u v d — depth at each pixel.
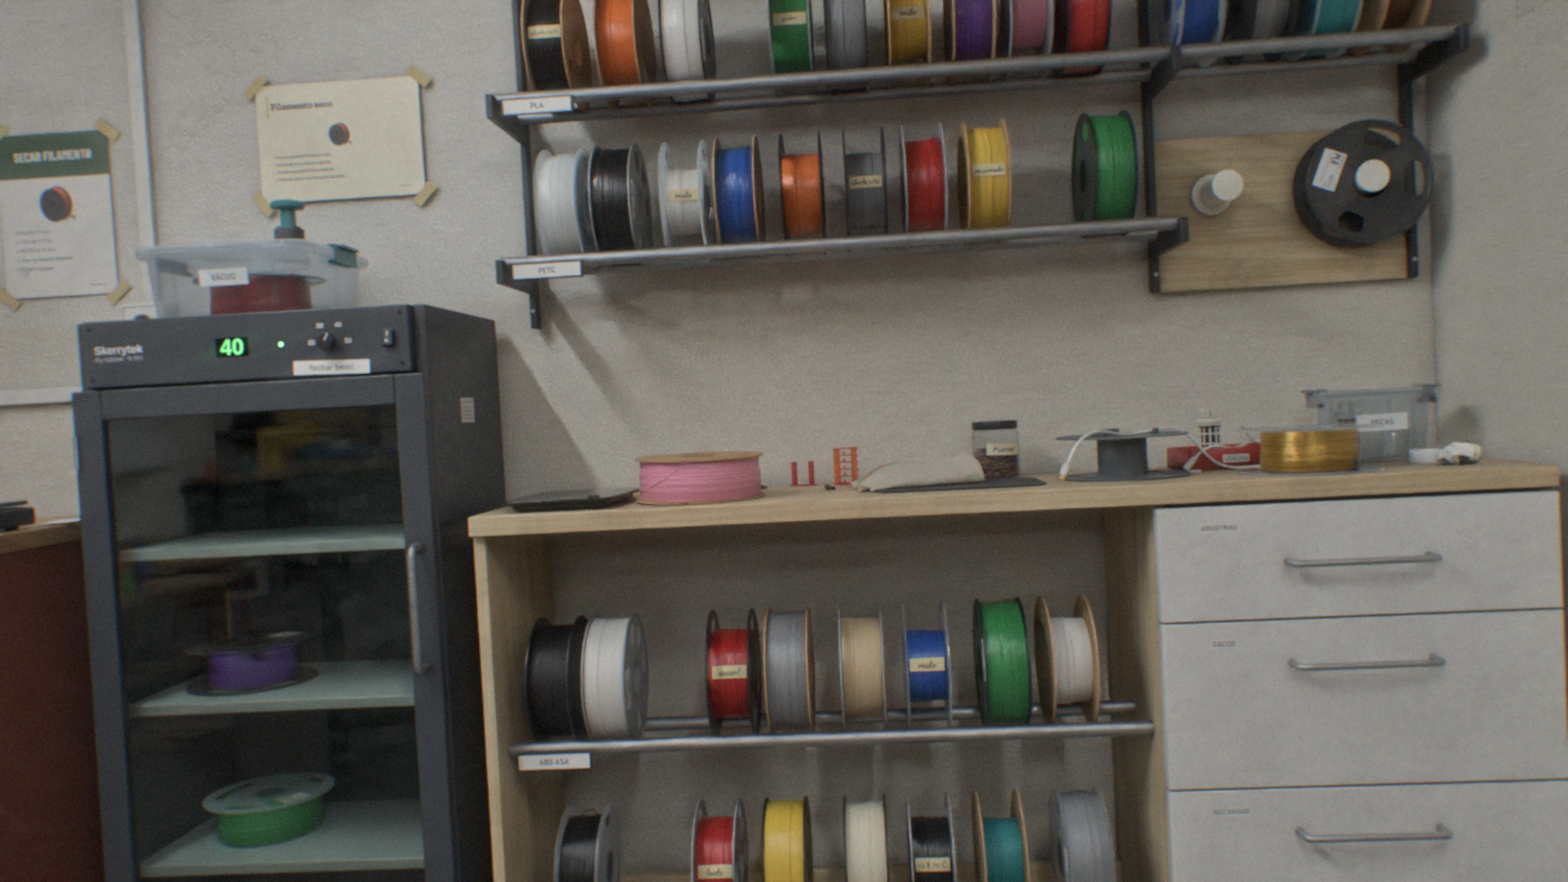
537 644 1.809
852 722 1.888
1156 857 1.763
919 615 2.078
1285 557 1.649
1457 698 1.641
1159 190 2.009
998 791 2.080
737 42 2.066
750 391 2.084
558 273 1.890
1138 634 1.804
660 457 1.813
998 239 1.857
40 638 1.819
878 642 1.771
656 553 2.104
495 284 2.106
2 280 2.162
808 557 2.087
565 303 2.100
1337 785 1.663
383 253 2.117
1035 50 1.981
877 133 2.056
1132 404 2.044
